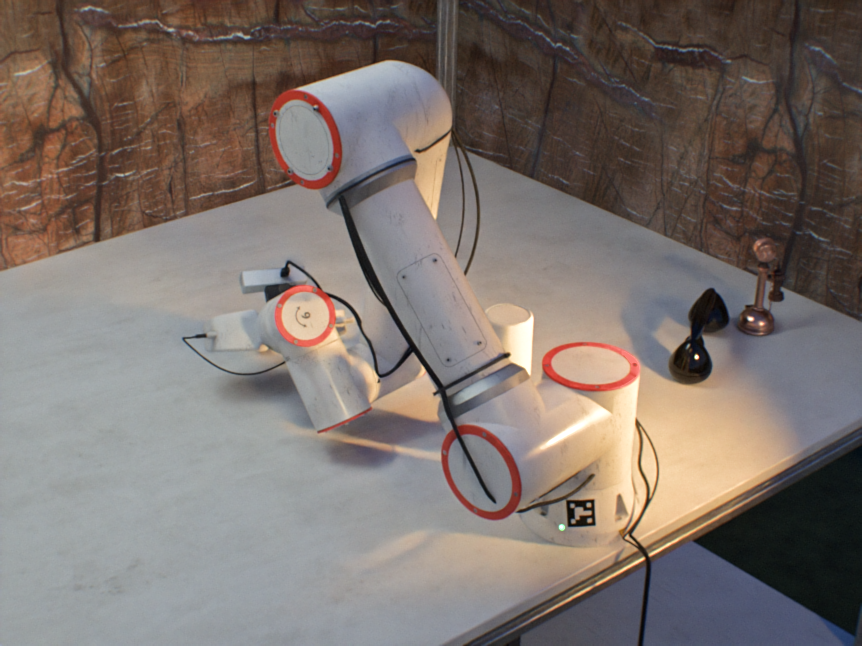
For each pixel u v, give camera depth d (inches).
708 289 92.61
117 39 99.21
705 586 108.19
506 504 68.15
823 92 93.01
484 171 116.73
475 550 73.68
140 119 102.67
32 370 88.23
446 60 117.43
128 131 102.39
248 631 67.89
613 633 103.40
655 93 103.61
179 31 102.12
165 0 100.51
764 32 95.09
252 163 110.30
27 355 89.80
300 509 76.43
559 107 111.12
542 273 101.05
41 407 84.58
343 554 73.17
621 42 104.60
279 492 77.73
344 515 76.06
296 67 109.72
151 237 104.89
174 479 78.55
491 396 68.06
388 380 81.02
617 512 74.74
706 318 88.98
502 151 117.28
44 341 91.37
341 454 81.02
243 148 109.27
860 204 93.35
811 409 86.11
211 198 109.03
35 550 72.80
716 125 100.34
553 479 69.22
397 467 80.02
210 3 102.91
